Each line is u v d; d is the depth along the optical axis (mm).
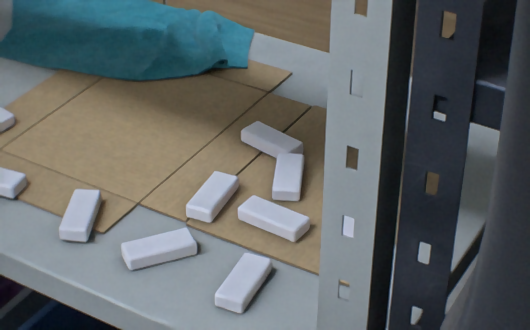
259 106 1086
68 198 953
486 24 645
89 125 1052
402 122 661
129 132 1043
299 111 1079
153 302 847
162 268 881
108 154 1011
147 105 1084
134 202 950
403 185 645
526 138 83
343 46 620
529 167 83
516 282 89
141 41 1184
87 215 911
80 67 1141
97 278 869
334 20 615
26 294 1172
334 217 685
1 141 1027
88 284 863
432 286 671
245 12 2515
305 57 1178
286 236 907
